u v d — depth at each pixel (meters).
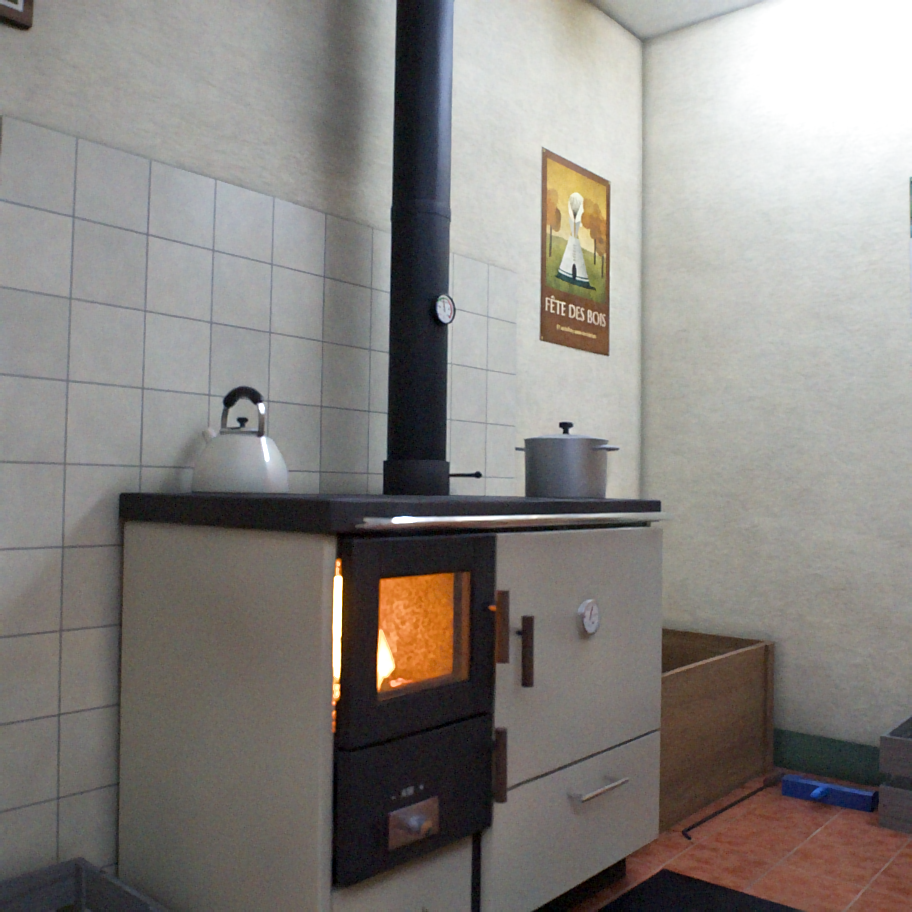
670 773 2.306
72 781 1.613
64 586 1.608
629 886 1.953
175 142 1.799
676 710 2.332
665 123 3.174
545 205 2.767
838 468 2.745
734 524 2.959
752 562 2.914
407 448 2.056
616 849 1.845
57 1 1.613
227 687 1.442
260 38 1.959
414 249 2.069
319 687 1.296
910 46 2.641
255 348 1.932
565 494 1.975
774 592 2.863
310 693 1.309
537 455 2.007
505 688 1.567
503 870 1.559
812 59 2.835
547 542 1.666
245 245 1.913
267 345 1.956
